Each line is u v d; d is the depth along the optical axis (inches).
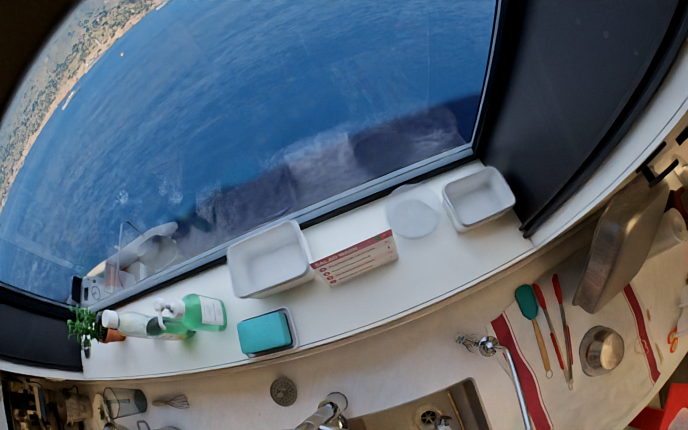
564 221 12.42
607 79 5.95
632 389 11.96
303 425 13.36
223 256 21.64
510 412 16.62
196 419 22.13
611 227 12.14
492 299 22.00
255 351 16.72
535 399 16.36
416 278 18.04
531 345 18.91
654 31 2.64
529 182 14.97
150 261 154.34
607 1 3.80
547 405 15.61
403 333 22.80
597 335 15.50
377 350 22.63
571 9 5.67
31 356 12.76
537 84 10.40
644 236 11.97
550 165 12.20
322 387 22.02
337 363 22.85
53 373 15.13
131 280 189.95
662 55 2.84
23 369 10.46
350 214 21.47
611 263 12.68
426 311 20.39
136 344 20.58
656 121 4.34
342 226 21.17
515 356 18.96
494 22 11.85
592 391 14.28
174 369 18.60
